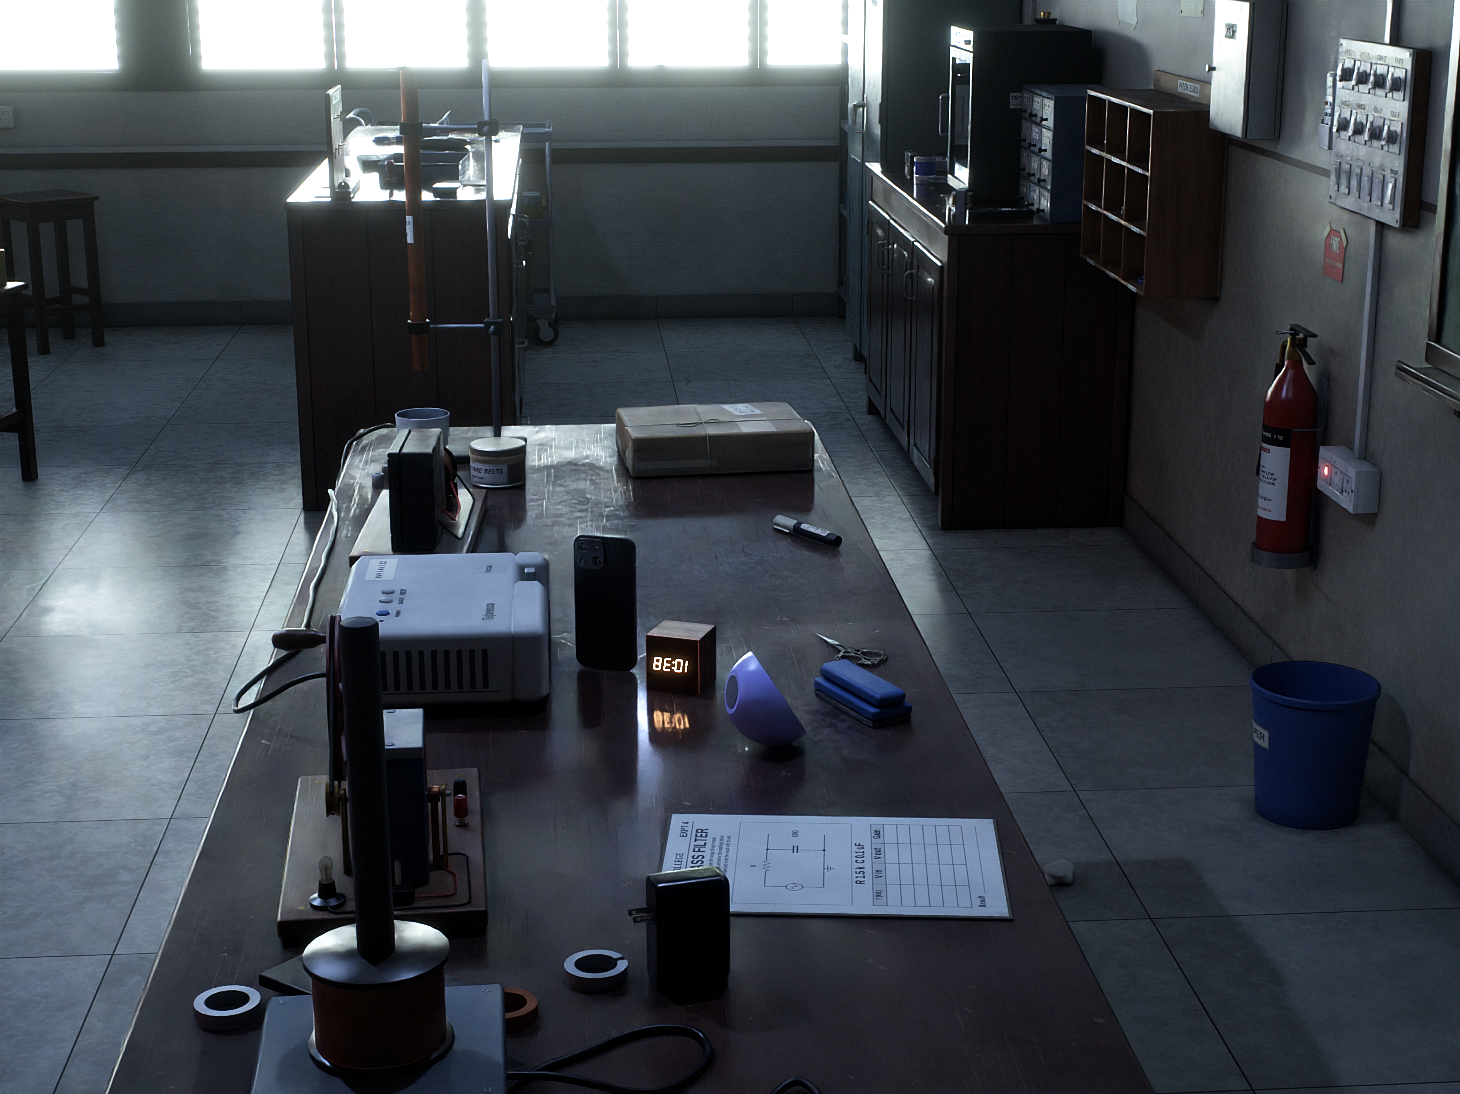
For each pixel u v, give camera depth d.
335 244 6.456
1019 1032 1.670
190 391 8.352
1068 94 6.167
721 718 2.326
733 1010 1.705
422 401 6.599
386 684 2.311
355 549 2.866
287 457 7.328
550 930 1.840
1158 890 4.058
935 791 2.131
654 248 9.771
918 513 6.622
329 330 6.522
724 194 9.731
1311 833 4.308
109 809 4.438
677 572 2.844
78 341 9.343
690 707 2.358
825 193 9.762
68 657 5.351
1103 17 6.603
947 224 6.196
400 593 2.422
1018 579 5.961
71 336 9.398
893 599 2.729
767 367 8.771
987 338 6.295
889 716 2.298
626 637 2.457
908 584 5.919
